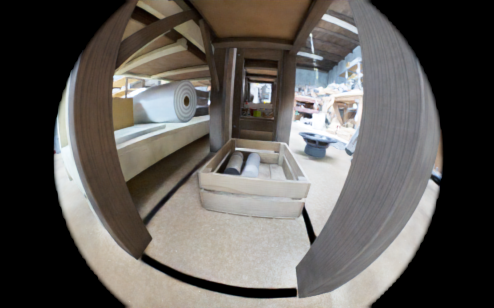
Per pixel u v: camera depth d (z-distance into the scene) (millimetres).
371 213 73
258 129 1038
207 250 239
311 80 6263
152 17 216
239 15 310
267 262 220
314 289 105
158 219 292
